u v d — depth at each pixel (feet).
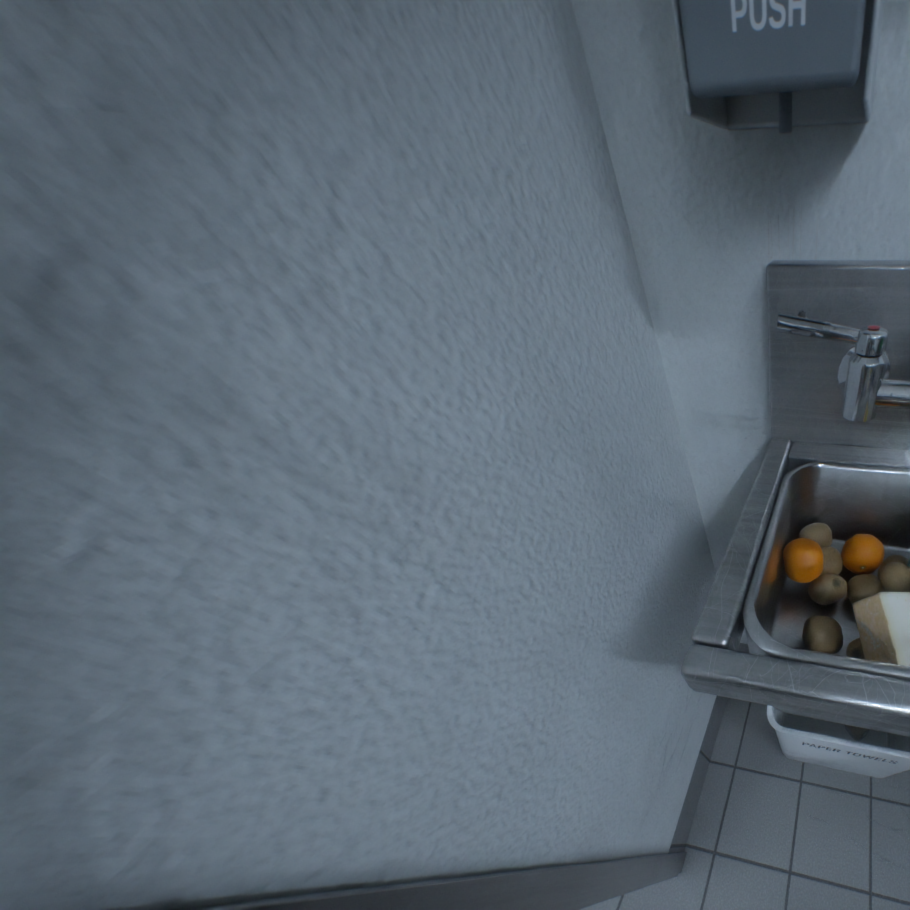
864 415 1.109
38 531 0.340
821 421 1.404
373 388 0.567
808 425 1.428
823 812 2.896
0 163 0.305
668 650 1.898
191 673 0.435
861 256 1.065
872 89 0.734
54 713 0.358
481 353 0.725
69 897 0.379
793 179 0.968
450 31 0.602
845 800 2.949
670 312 1.285
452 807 0.798
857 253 1.061
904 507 1.450
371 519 0.587
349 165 0.508
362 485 0.570
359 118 0.511
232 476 0.445
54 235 0.329
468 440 0.723
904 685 0.745
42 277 0.327
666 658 1.886
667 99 0.902
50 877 0.368
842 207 0.992
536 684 0.997
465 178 0.654
